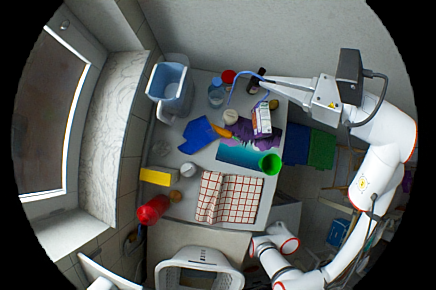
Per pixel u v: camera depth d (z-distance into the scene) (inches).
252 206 25.84
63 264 5.00
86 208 16.09
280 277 12.85
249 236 25.92
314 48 14.87
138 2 11.68
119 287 7.59
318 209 58.56
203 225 27.14
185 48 21.93
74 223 12.01
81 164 16.63
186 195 26.17
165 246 25.58
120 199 19.16
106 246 14.23
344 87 5.27
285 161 45.24
